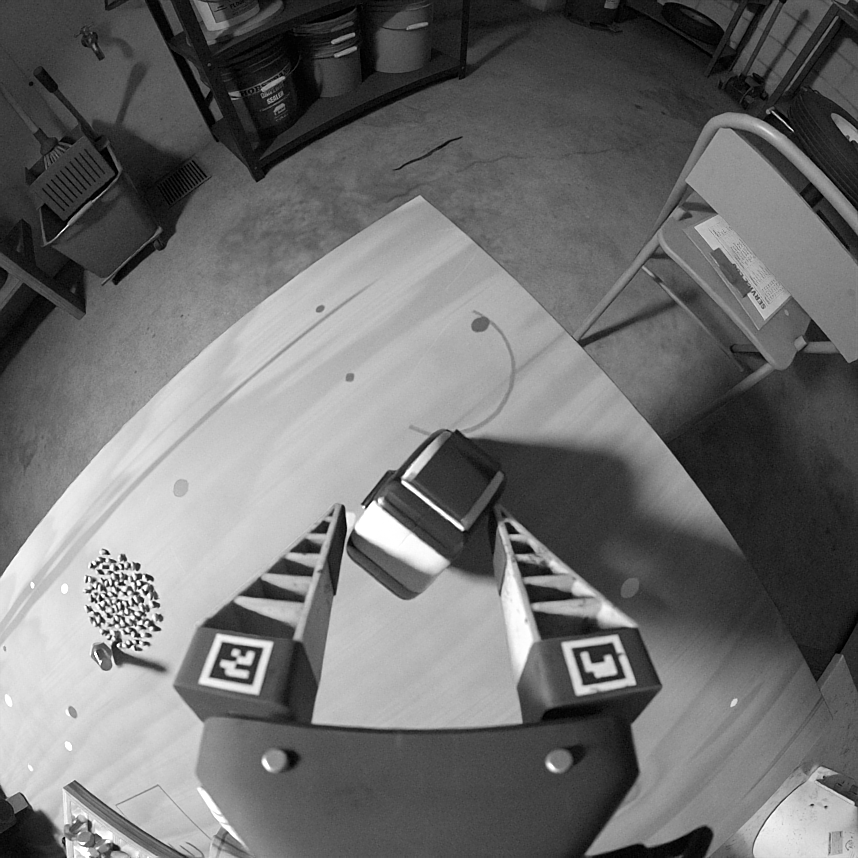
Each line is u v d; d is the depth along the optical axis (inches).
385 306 10.41
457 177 46.25
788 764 7.00
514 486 9.40
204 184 47.47
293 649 4.04
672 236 23.82
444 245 10.81
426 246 10.81
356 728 3.07
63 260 45.10
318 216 45.17
